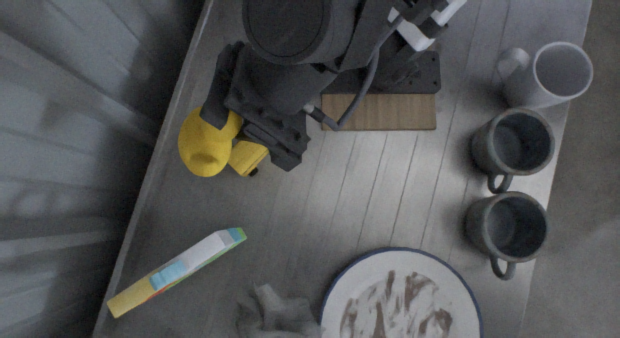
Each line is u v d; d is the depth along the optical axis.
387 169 0.597
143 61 0.605
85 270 0.611
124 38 0.533
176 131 0.587
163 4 0.564
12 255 0.400
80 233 0.518
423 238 0.584
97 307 0.696
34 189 0.440
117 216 0.672
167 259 0.580
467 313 0.557
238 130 0.403
